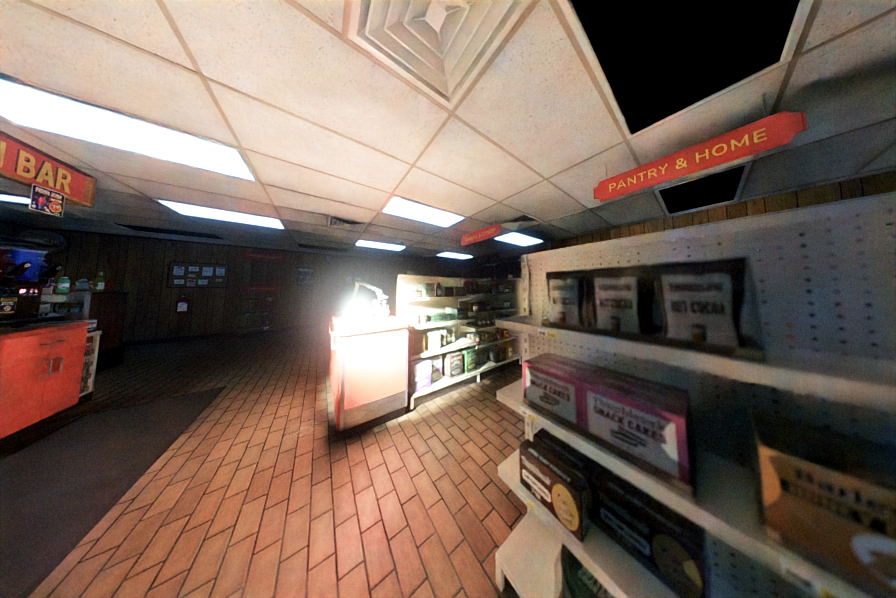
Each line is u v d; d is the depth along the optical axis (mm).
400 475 1155
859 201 358
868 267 351
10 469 1190
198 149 1476
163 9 740
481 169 1739
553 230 3548
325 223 3158
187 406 1830
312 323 5568
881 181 1786
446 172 1783
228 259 4649
